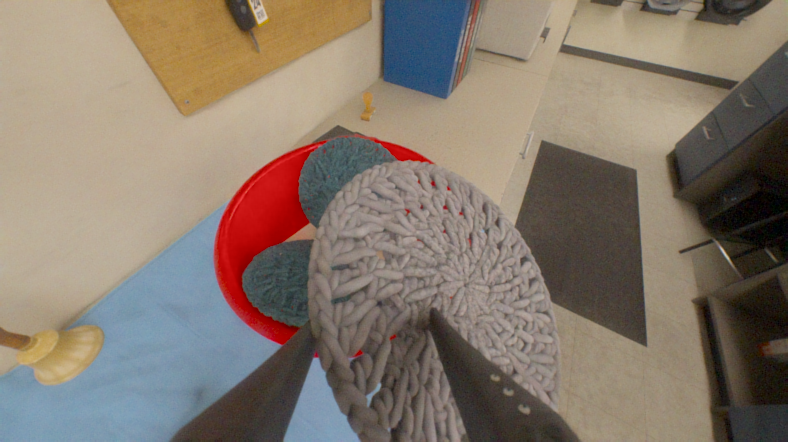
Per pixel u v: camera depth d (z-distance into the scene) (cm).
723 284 151.2
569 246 162.3
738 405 106.3
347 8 68.3
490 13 105.7
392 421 11.1
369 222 15.2
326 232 13.6
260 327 30.3
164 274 48.2
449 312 15.6
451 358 9.9
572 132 240.5
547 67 109.3
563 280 148.1
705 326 136.1
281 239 52.4
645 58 321.5
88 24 32.7
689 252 164.0
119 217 43.9
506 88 96.8
